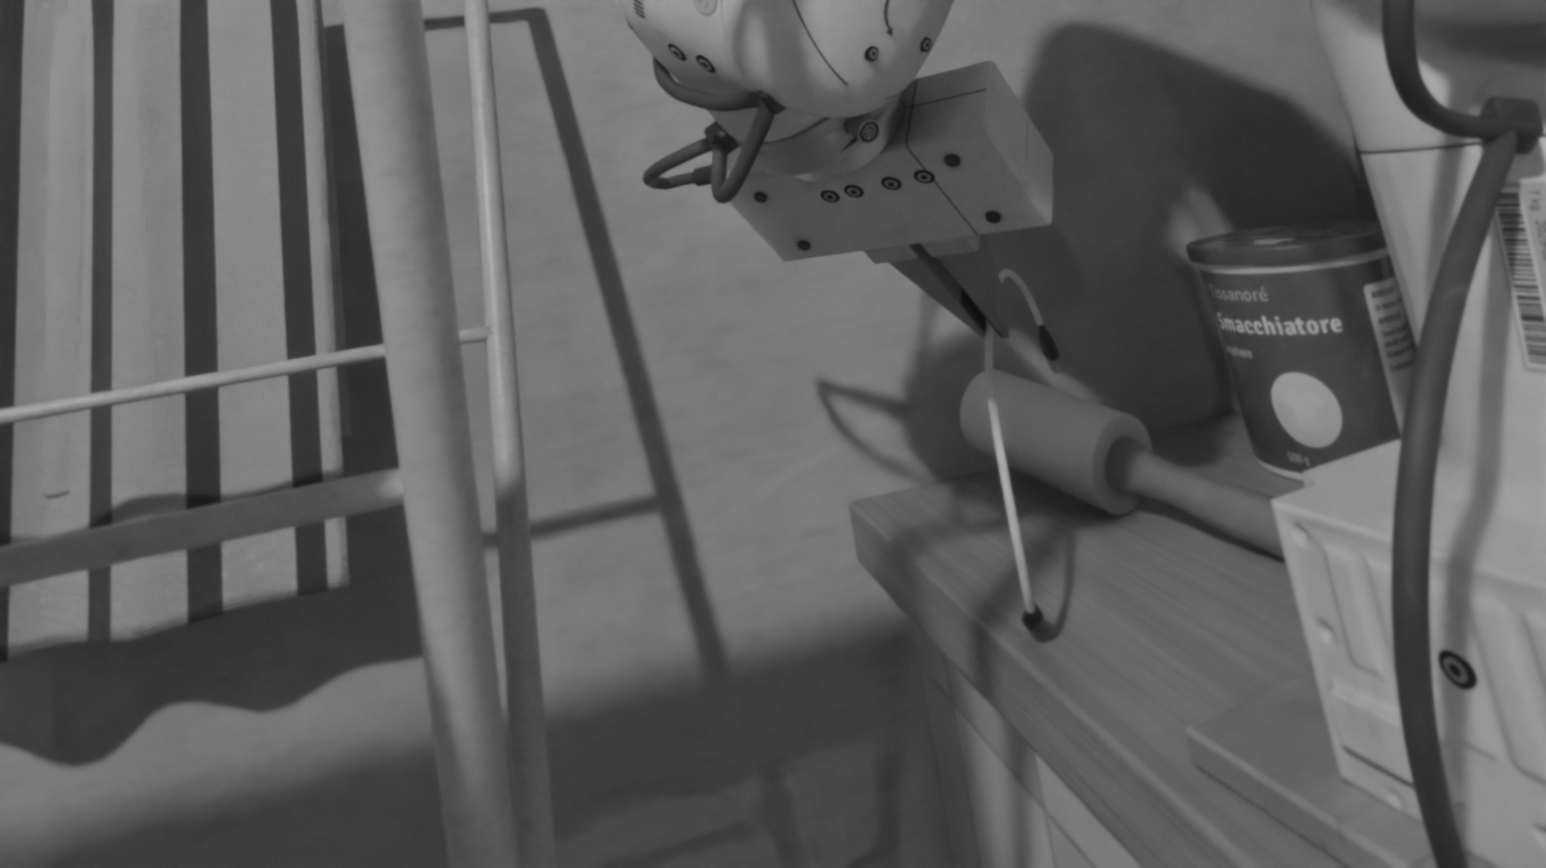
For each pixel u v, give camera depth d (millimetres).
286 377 475
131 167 479
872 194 372
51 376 461
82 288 473
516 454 399
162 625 434
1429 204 262
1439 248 260
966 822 513
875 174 363
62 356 464
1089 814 383
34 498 447
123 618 432
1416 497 168
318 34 531
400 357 169
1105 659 358
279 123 503
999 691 389
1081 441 491
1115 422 493
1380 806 247
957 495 559
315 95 509
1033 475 524
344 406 486
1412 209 267
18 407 386
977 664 409
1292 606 376
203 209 489
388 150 163
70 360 464
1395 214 275
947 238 378
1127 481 476
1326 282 496
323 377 477
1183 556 434
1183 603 391
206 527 169
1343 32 288
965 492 562
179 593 440
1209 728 290
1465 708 225
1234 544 438
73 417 459
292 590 454
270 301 483
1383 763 243
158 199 480
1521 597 213
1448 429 268
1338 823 244
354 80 165
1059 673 354
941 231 376
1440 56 263
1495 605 218
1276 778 264
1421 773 179
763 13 272
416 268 167
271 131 502
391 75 162
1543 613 209
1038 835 430
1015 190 345
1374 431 482
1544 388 238
